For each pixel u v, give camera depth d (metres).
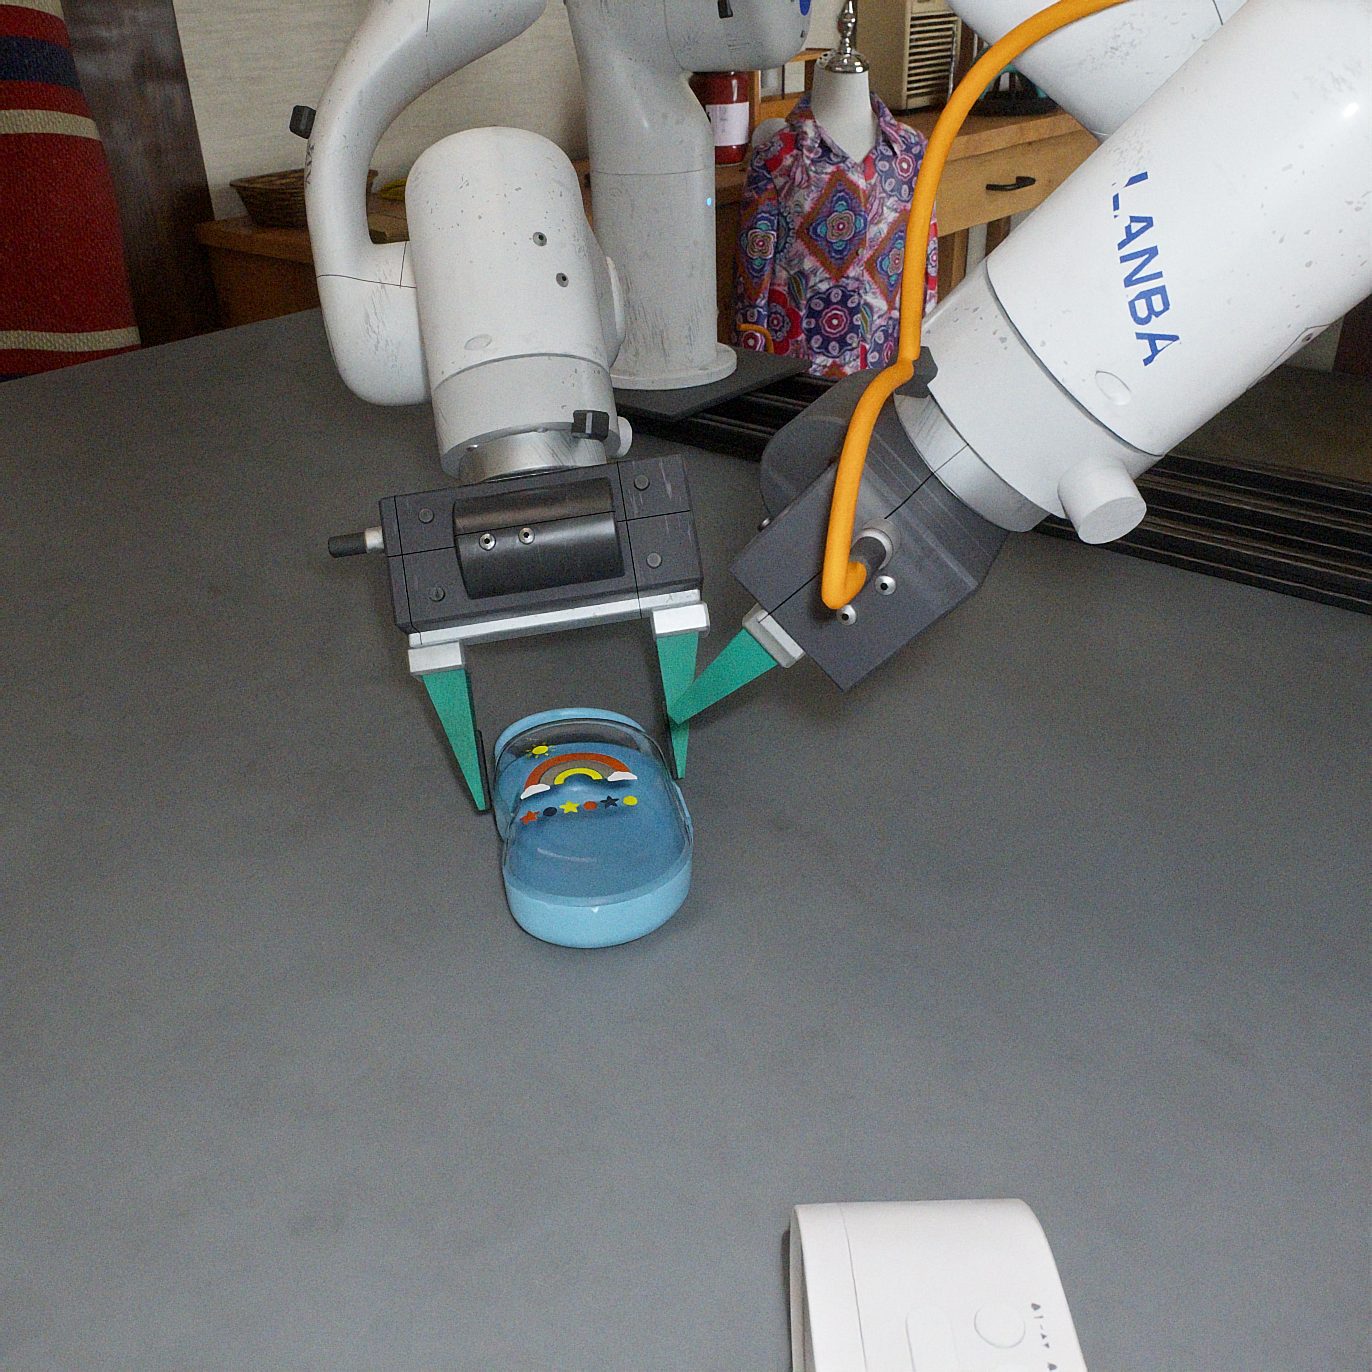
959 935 0.476
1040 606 0.712
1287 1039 0.426
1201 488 0.803
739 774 0.574
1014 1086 0.412
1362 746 0.579
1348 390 3.679
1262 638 0.672
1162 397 0.331
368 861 0.526
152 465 0.962
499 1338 0.342
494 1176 0.387
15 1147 0.403
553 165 0.528
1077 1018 0.437
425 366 0.596
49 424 1.059
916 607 0.351
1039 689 0.632
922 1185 0.380
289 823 0.552
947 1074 0.417
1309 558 0.710
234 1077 0.425
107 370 1.199
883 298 1.744
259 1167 0.393
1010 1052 0.425
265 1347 0.341
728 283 1.877
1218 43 0.308
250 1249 0.368
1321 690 0.623
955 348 0.350
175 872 0.524
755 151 1.659
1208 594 0.719
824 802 0.553
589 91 0.932
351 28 1.732
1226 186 0.301
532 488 0.504
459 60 0.611
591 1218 0.373
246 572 0.785
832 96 1.633
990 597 0.724
